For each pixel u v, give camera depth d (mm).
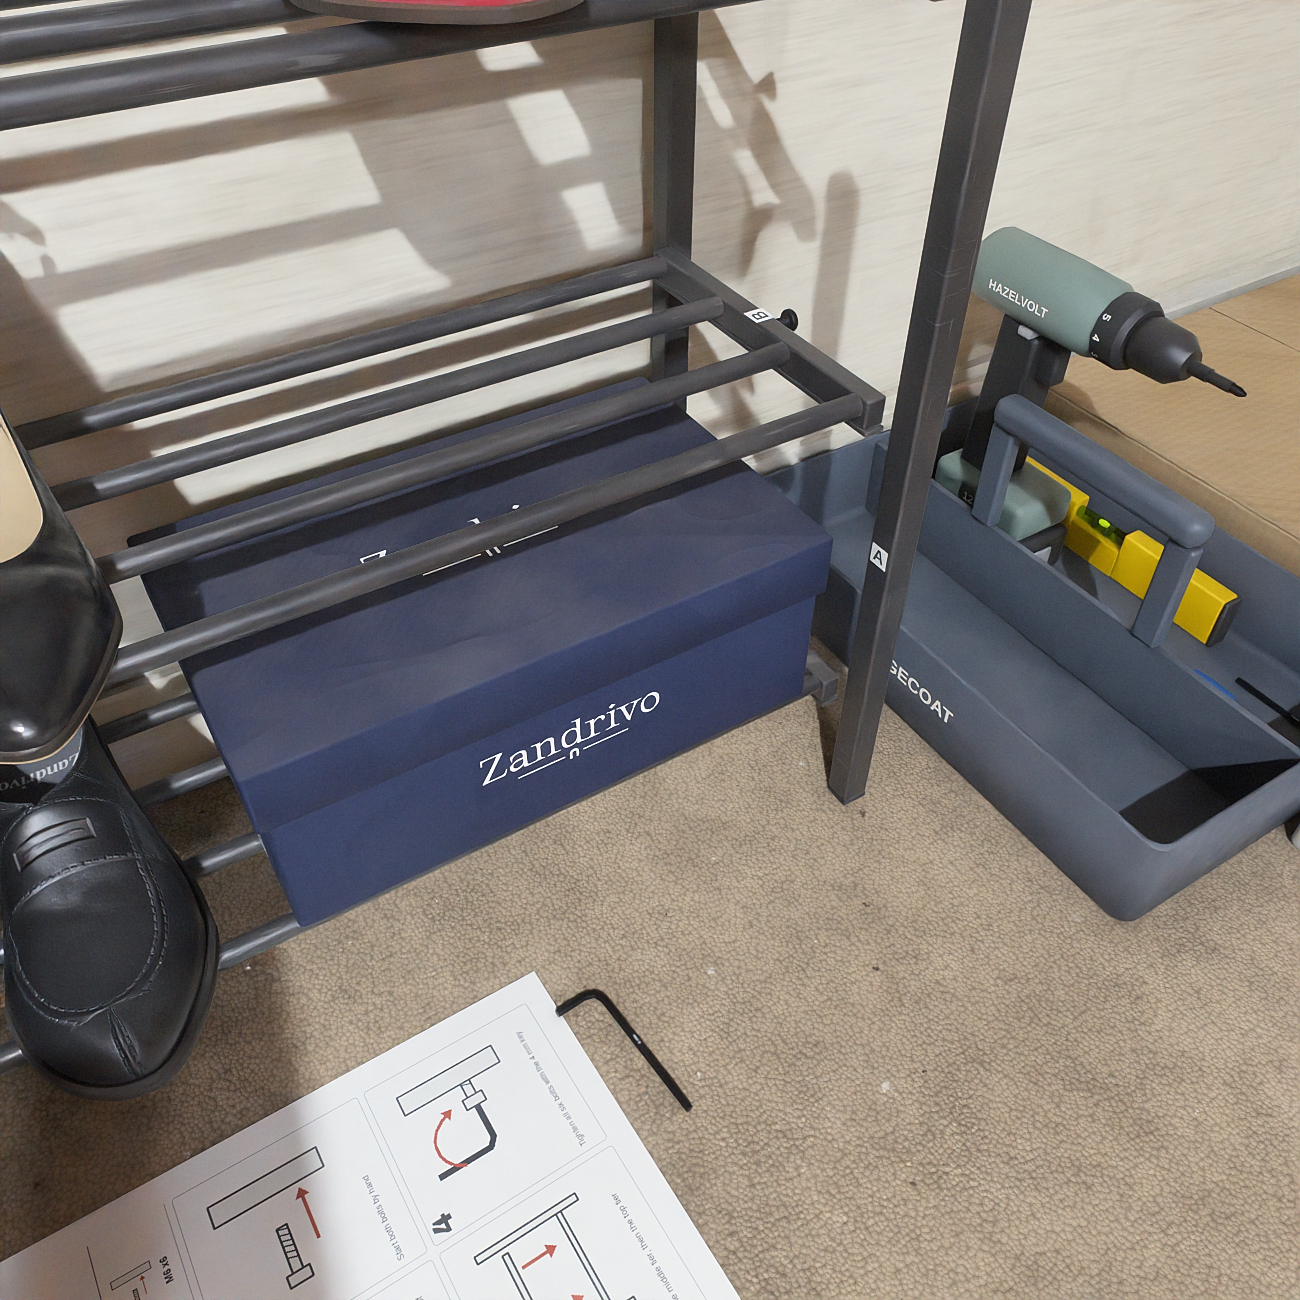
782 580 579
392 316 648
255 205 571
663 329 602
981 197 464
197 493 649
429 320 595
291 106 553
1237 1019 623
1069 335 738
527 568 562
